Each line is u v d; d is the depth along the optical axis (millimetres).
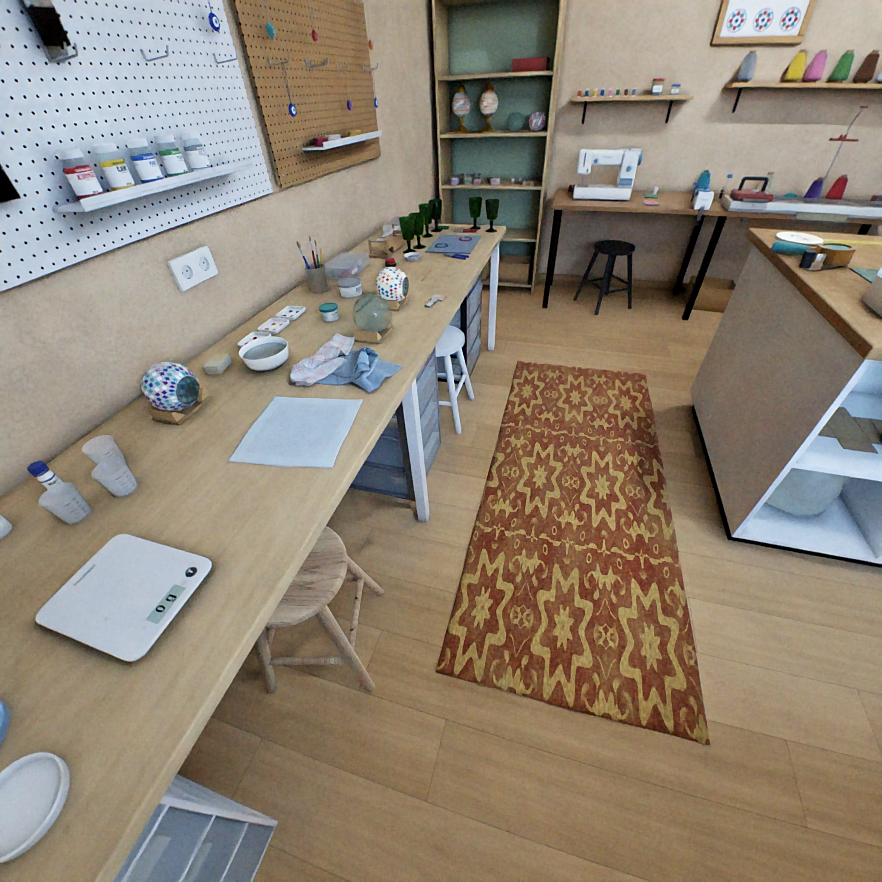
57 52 748
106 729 484
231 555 672
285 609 918
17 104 710
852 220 2230
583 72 2585
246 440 894
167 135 934
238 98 1185
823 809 925
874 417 1304
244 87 1198
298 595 944
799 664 1173
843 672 1148
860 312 1001
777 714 1081
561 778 1006
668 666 1185
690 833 912
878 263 1268
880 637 1214
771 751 1020
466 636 1281
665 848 896
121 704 505
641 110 2629
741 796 956
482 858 901
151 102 945
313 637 1304
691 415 2080
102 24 813
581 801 969
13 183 728
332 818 964
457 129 2831
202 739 1097
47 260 805
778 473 1210
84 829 412
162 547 667
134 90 903
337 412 959
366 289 1556
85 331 918
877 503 1343
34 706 504
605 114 2697
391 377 1069
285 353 1108
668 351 2576
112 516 745
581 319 2969
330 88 1597
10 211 732
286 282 1581
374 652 1262
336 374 1075
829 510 1470
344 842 930
